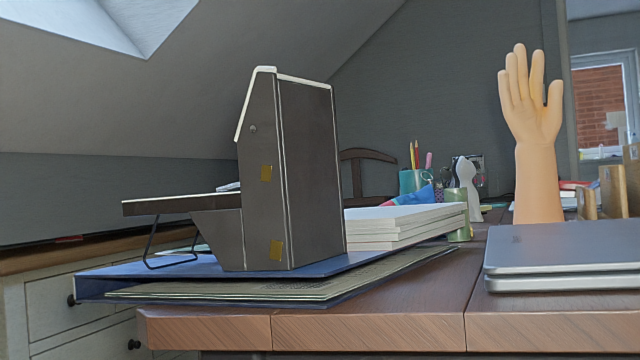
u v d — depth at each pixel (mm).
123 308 2200
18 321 1752
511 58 801
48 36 1504
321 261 474
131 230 2820
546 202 780
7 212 1746
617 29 6052
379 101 3090
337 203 503
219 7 1926
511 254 458
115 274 500
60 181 1956
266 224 439
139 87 1977
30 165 1842
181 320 426
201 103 2378
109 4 1916
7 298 1722
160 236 2417
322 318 395
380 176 3094
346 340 390
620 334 341
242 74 2424
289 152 443
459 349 368
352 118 3135
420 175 1436
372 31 3056
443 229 624
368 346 385
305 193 459
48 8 1585
